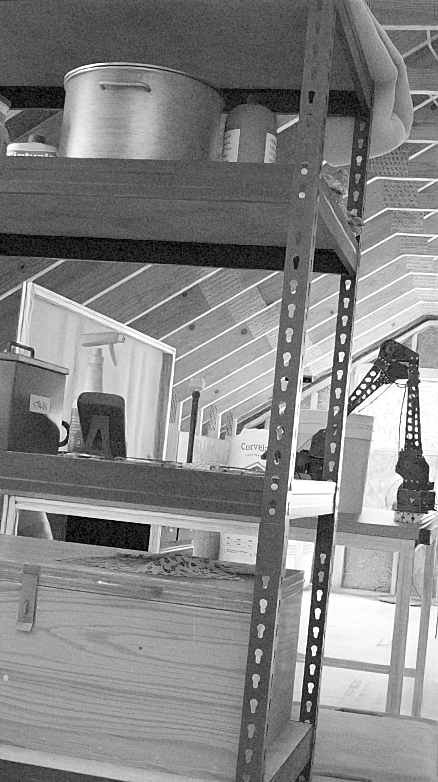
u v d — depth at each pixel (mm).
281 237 2248
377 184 6018
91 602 1847
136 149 1867
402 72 2351
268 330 7339
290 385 1714
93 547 2307
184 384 8077
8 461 1815
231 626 1789
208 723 1783
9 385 1911
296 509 1809
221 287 6171
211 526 3318
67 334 3924
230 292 6156
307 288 1728
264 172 1757
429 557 4767
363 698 5100
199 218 2148
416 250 7157
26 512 4661
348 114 2341
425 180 5377
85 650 1842
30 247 2497
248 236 2270
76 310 3900
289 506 1727
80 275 5064
